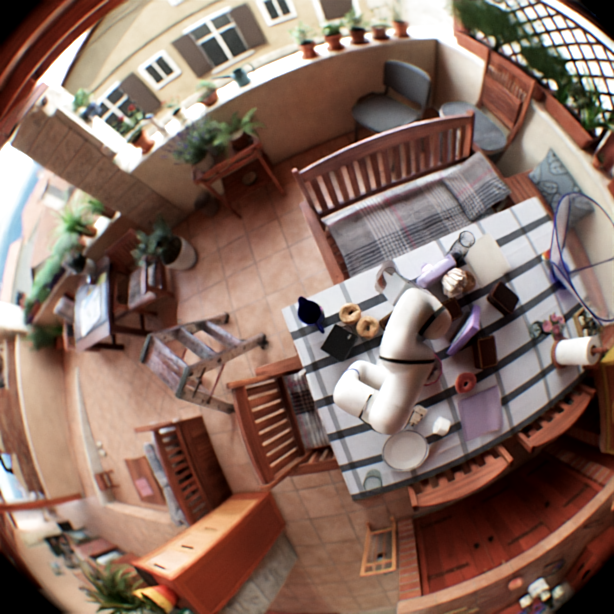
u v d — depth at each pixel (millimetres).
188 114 1584
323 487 1585
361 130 2172
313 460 1172
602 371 640
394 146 1141
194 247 2386
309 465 1082
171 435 1622
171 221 2471
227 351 1524
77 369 3079
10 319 2225
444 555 755
